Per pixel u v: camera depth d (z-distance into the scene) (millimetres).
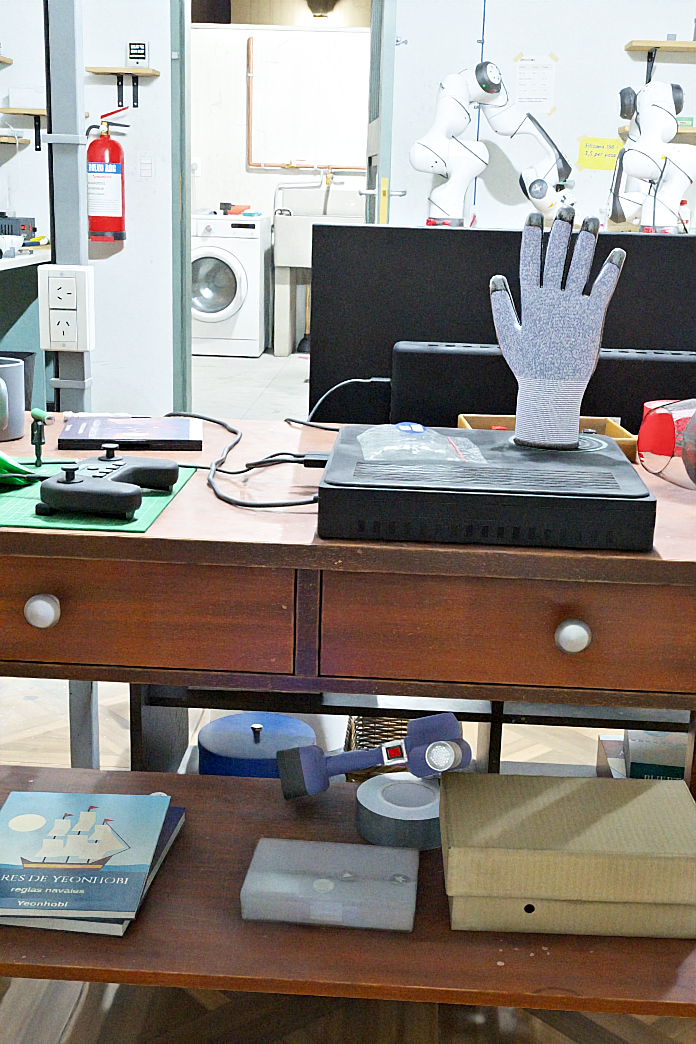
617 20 4933
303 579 1233
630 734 2157
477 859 1439
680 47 4793
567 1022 1700
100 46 5061
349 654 1249
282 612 1242
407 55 5006
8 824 1620
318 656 1258
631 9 4920
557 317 1321
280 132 8231
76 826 1620
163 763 2125
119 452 1531
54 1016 1681
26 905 1442
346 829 1696
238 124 8233
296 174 8291
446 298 1898
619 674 1239
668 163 3994
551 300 1321
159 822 1637
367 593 1233
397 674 1252
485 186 5113
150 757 2015
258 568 1232
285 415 6076
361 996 1373
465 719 1968
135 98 5099
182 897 1523
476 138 5069
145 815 1654
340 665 1253
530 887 1446
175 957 1406
